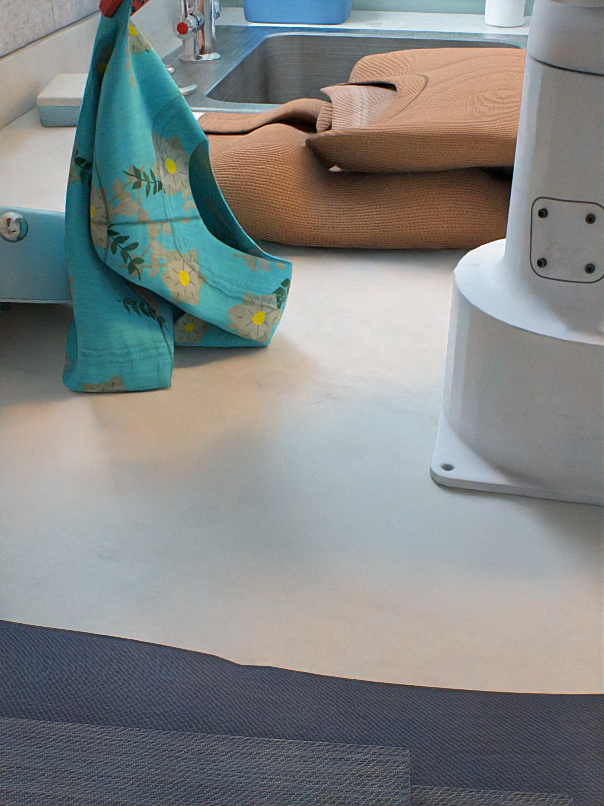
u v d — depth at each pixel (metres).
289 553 0.389
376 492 0.425
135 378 0.496
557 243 0.393
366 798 0.221
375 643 0.346
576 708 0.283
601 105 0.359
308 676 0.299
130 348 0.491
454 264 0.646
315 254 0.660
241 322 0.520
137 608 0.362
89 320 0.486
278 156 0.650
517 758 0.264
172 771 0.228
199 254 0.504
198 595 0.368
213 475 0.436
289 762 0.230
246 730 0.273
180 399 0.494
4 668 0.290
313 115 0.880
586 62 0.355
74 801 0.220
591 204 0.378
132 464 0.444
